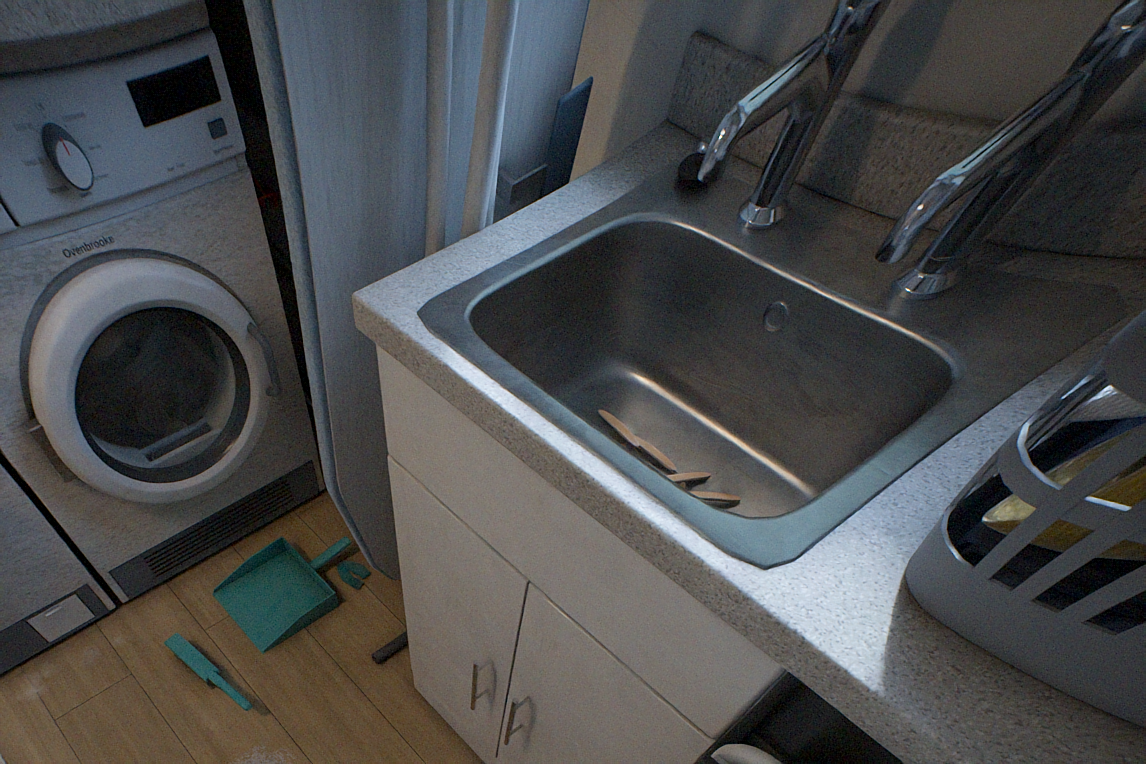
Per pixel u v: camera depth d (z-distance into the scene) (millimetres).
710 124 748
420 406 712
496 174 700
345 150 618
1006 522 433
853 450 689
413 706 1430
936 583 448
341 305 744
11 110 912
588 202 724
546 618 769
